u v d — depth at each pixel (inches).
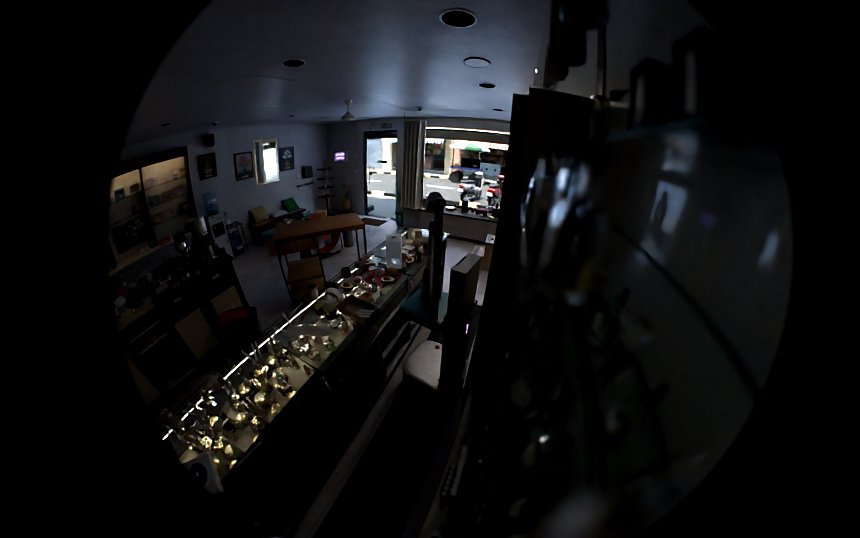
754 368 2.14
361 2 21.85
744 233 3.98
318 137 191.39
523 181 29.03
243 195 128.66
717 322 4.91
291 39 28.34
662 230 10.64
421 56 49.31
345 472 35.43
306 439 27.41
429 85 79.27
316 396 32.83
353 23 28.54
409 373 60.59
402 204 178.94
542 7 21.31
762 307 2.58
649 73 6.47
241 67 31.65
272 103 77.15
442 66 57.04
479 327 48.23
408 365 63.24
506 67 52.44
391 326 67.84
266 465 16.55
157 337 27.70
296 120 141.95
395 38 37.68
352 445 43.31
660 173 10.94
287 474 20.46
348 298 51.48
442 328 46.86
